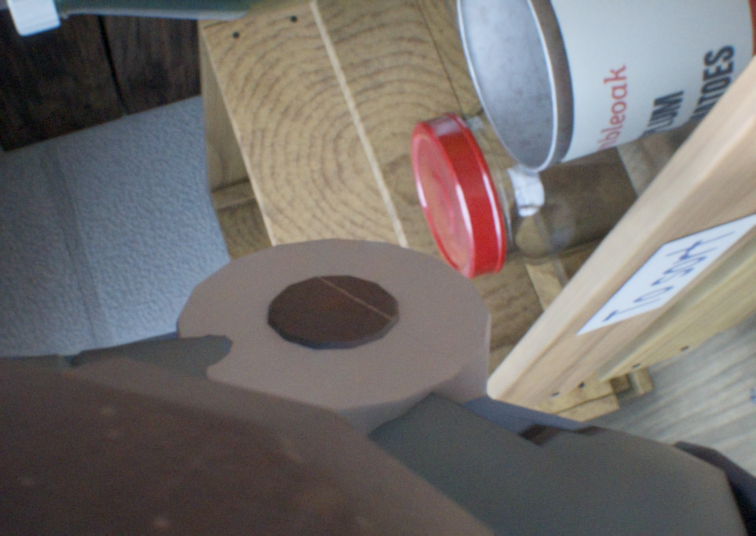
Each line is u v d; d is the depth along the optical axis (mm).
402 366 92
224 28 686
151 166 1138
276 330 96
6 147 1114
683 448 93
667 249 304
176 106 1160
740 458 588
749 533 88
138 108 1137
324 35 570
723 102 230
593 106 359
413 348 94
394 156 551
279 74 683
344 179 674
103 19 962
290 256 106
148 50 1031
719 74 368
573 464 83
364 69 563
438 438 87
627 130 374
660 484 82
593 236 548
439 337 95
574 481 82
